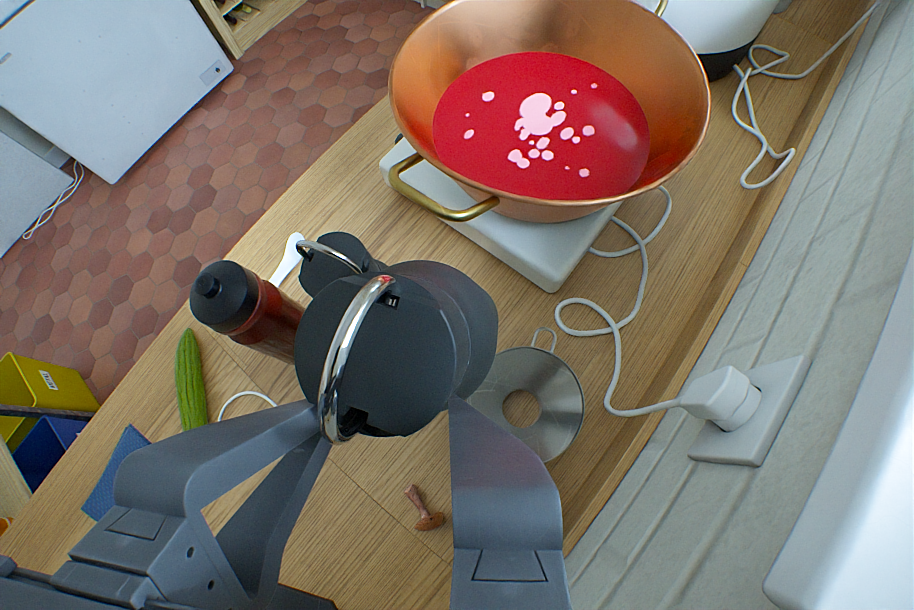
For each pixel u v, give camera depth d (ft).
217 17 5.791
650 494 0.985
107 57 4.645
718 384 0.777
